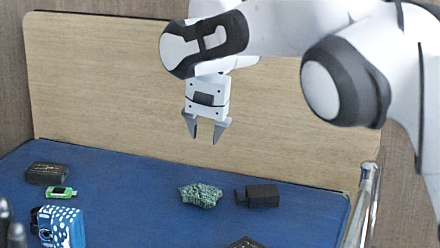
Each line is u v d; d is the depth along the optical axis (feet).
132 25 5.108
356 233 2.606
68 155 5.269
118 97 5.412
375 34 2.145
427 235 5.088
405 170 4.978
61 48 5.483
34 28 5.532
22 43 6.163
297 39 2.551
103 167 5.043
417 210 5.051
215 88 3.894
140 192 4.660
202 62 3.143
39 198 4.588
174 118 5.252
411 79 2.018
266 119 4.904
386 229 5.236
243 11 2.780
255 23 2.734
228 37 2.824
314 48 2.182
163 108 5.262
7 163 5.157
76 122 5.701
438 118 1.913
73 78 5.542
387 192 5.115
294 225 4.167
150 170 4.963
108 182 4.813
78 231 3.852
